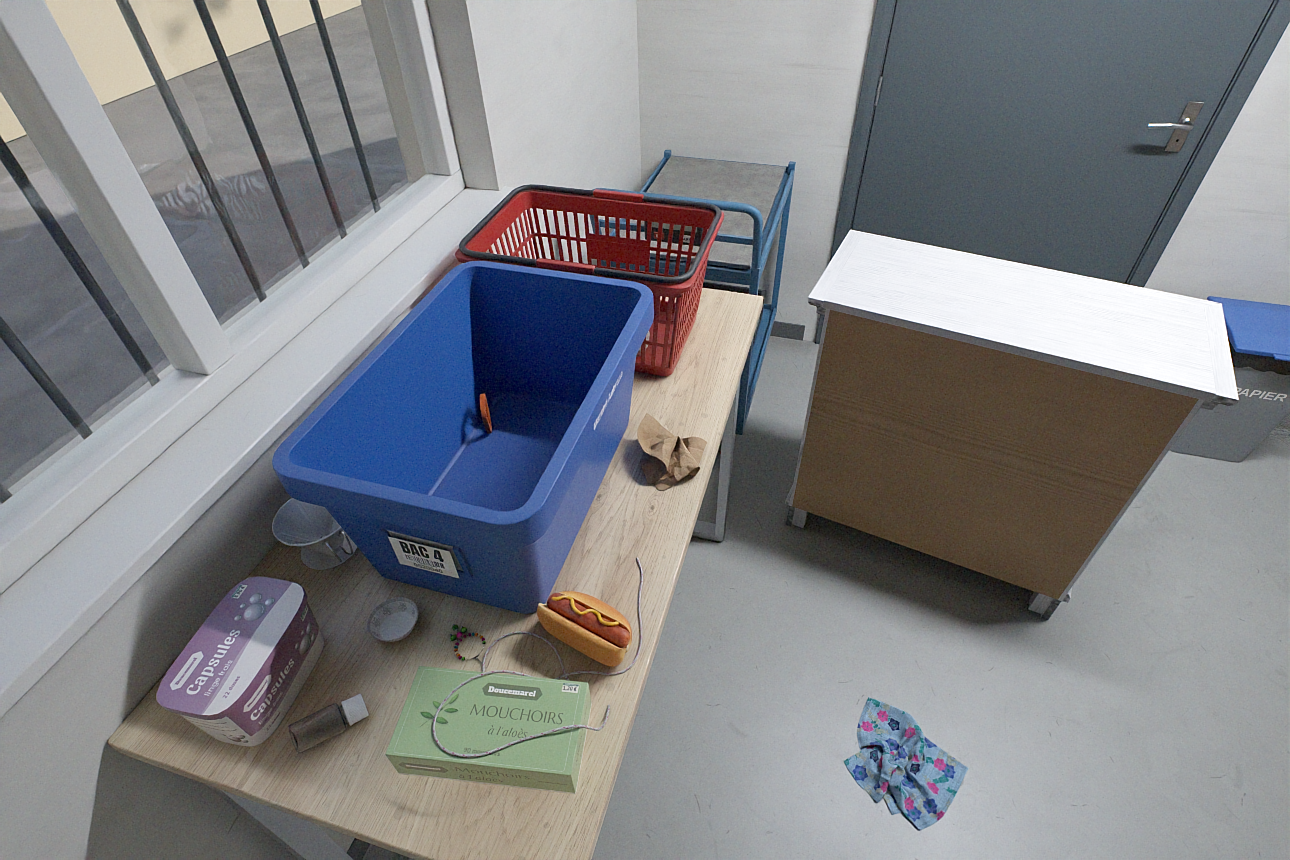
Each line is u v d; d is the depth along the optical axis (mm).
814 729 1779
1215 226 2282
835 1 2166
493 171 1618
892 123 2355
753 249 1890
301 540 1080
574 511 1061
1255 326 2201
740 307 1620
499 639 991
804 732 1774
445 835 807
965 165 2378
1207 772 1683
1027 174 2341
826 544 2214
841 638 1968
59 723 834
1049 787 1665
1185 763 1699
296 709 922
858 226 2630
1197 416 2357
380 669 963
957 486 1848
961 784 1674
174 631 973
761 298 1647
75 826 880
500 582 955
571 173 2056
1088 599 2046
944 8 2100
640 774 1706
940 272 1757
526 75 1676
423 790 844
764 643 1961
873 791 1657
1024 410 1618
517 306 1260
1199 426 2381
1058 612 2016
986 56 2151
